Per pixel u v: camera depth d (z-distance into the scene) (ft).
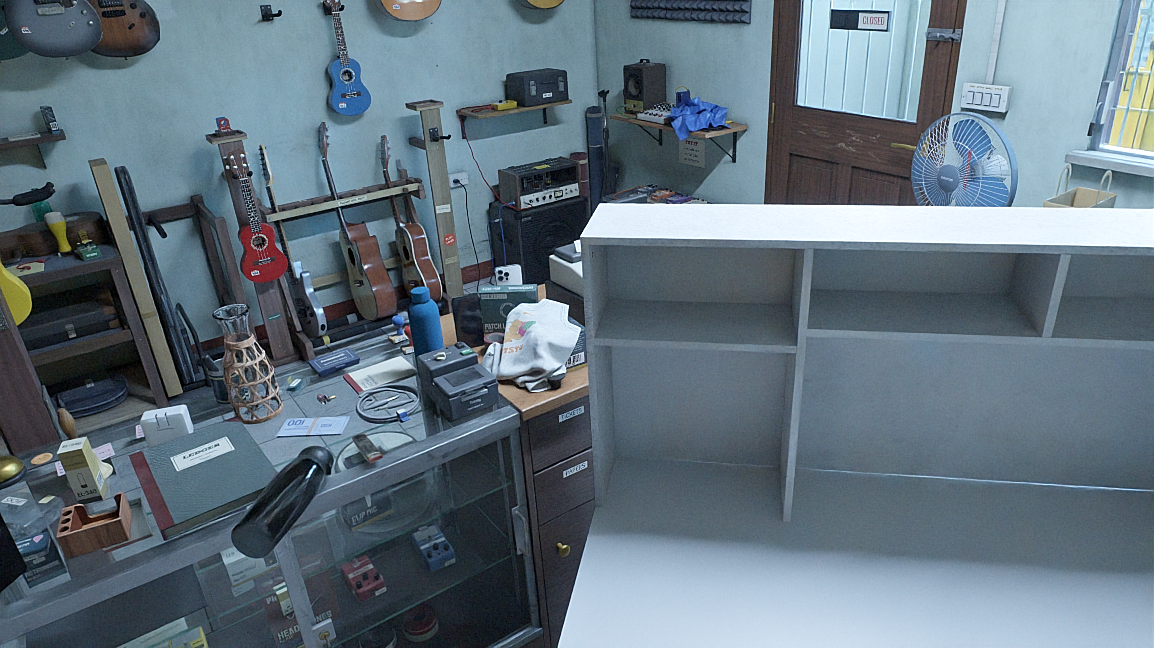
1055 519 4.851
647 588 4.509
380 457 4.888
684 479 5.434
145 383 11.505
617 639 4.179
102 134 10.877
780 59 11.683
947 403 5.041
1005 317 4.359
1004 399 4.953
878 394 5.105
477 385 5.287
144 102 11.058
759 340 4.500
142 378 11.657
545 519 5.943
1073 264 4.493
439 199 13.296
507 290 6.272
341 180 13.181
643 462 5.642
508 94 14.177
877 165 10.838
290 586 4.786
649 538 4.899
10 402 6.362
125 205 10.548
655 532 4.948
